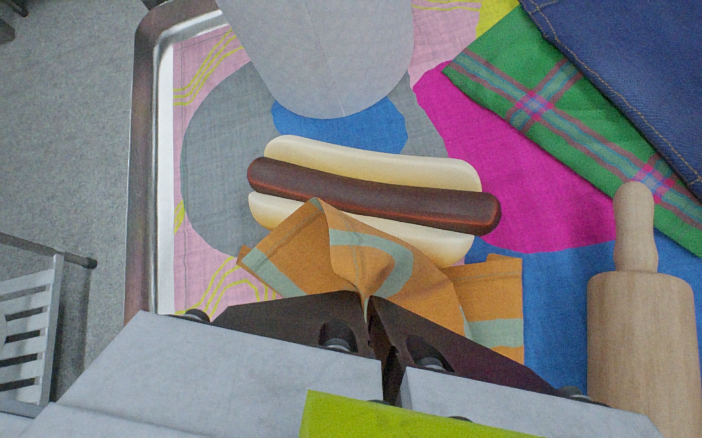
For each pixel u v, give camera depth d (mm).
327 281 238
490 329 218
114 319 1229
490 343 216
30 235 1428
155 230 301
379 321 103
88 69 1663
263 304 93
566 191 239
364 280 120
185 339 63
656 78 238
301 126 301
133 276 271
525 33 277
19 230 1448
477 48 281
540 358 213
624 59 245
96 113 1561
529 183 245
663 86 234
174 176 313
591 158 236
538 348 215
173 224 299
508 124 261
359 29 227
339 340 76
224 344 63
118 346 59
